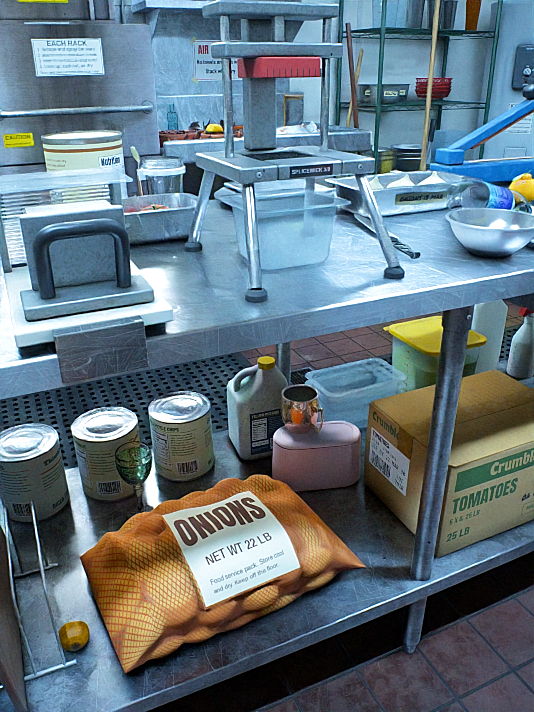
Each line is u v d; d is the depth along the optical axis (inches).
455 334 38.14
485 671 50.40
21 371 25.71
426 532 45.49
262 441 61.96
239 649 42.13
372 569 48.88
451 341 38.43
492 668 50.65
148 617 39.54
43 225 26.83
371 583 47.53
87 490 57.24
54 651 42.00
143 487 58.94
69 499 57.32
